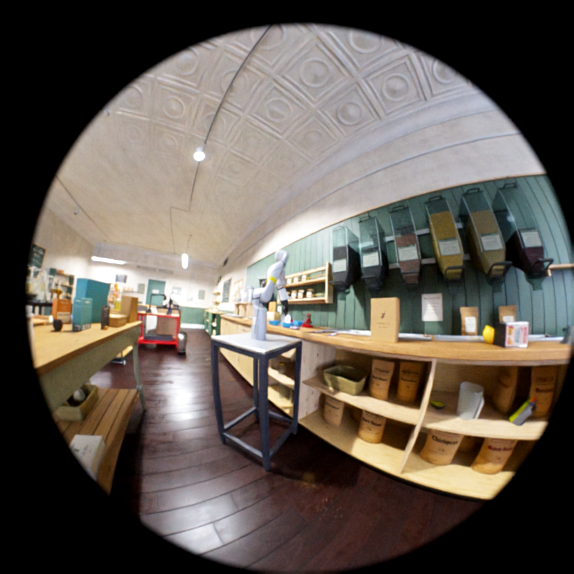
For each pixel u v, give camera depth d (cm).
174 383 128.4
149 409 71.4
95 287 39.2
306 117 96.5
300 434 91.6
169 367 163.8
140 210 203.8
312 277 169.4
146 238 335.4
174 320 295.1
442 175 68.2
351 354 123.3
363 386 86.0
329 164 162.2
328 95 67.3
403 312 94.9
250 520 20.7
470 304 59.3
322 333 98.1
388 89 45.6
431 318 78.8
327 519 23.5
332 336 84.8
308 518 24.6
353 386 79.2
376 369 79.5
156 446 42.8
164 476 26.8
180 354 226.0
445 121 46.3
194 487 29.2
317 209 180.7
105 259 260.8
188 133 90.7
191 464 42.9
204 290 626.7
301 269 185.1
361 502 30.4
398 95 48.1
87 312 28.1
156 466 29.8
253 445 74.1
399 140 91.3
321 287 157.9
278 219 256.8
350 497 34.8
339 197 154.1
